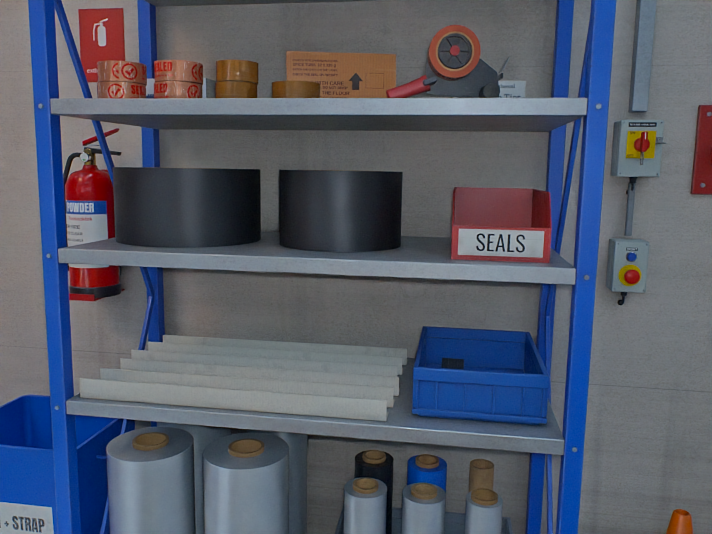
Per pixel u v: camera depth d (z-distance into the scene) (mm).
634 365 1855
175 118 1503
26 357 2176
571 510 1373
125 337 2105
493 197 1707
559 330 1875
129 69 1496
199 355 1764
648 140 1675
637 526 1920
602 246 1822
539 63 1780
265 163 1946
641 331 1838
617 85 1756
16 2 2001
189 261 1435
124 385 1531
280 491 1609
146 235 1531
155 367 1699
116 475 1597
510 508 1976
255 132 1937
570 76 1772
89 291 1916
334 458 2047
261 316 2018
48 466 1710
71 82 2010
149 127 1868
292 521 1872
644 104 1710
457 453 1978
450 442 1397
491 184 1847
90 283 1916
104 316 2107
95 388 1545
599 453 1907
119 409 1517
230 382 1578
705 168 1736
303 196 1500
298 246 1527
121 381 1531
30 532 1756
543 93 1789
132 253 1454
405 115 1321
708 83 1718
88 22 1971
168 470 1605
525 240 1371
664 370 1843
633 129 1691
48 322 1512
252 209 1640
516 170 1830
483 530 1558
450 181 1865
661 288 1812
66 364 1536
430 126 1638
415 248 1590
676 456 1872
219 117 1452
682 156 1755
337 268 1382
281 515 1623
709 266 1783
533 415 1426
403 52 1834
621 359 1858
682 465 1873
